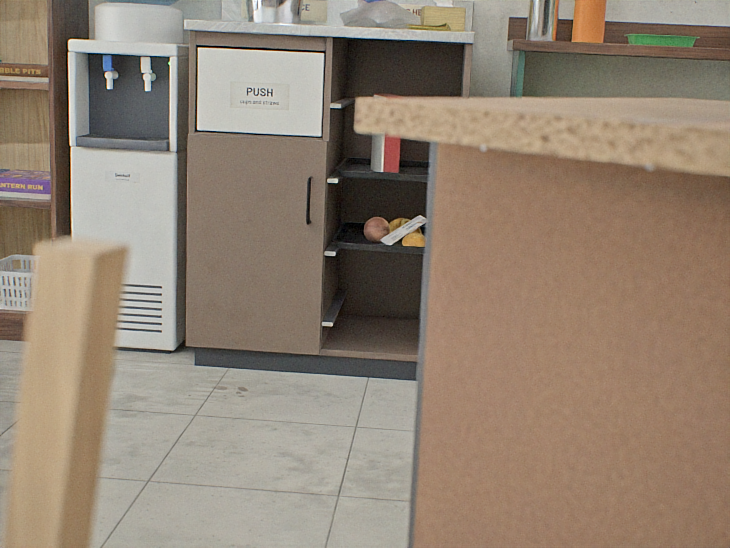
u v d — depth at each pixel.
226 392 2.688
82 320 0.458
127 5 2.824
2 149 3.220
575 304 0.849
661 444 0.812
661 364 0.803
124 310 2.959
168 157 2.856
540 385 0.883
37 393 0.470
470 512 0.954
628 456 0.834
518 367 0.896
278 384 2.771
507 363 0.904
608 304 0.828
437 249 0.941
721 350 0.769
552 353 0.871
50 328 0.464
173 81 2.810
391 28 2.623
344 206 3.163
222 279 2.807
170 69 2.806
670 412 0.803
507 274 0.892
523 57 2.785
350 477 2.186
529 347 0.886
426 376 0.970
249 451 2.302
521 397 0.898
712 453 0.784
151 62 2.907
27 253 3.284
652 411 0.814
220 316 2.830
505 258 0.891
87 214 2.909
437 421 0.967
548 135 0.728
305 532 1.927
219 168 2.744
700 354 0.780
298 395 2.691
